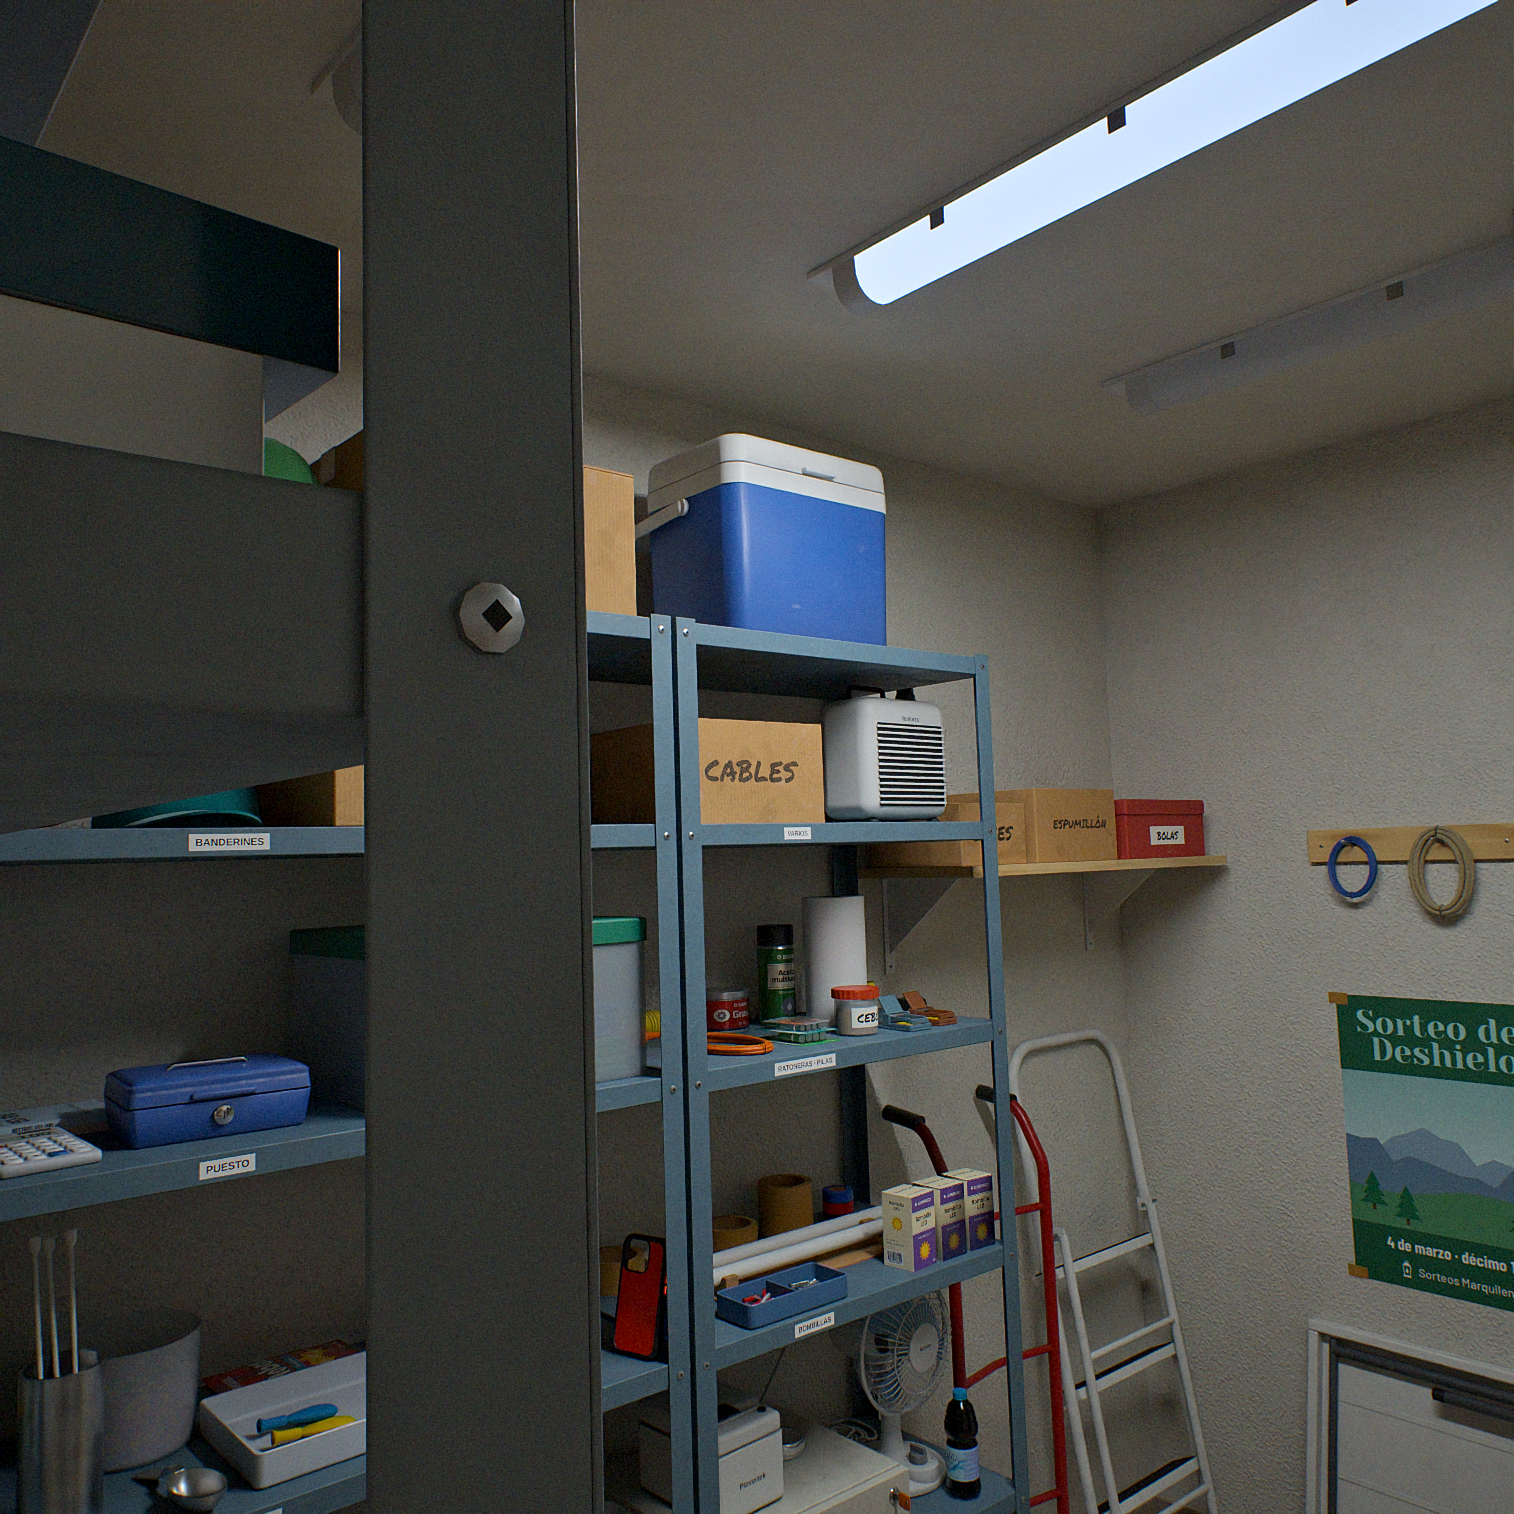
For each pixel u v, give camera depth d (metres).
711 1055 1.904
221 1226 1.714
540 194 0.192
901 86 1.425
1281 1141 2.800
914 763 2.200
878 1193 2.514
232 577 0.159
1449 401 2.514
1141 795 3.104
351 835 1.470
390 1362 0.161
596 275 1.859
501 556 0.182
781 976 2.214
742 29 1.318
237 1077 1.435
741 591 1.988
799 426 2.539
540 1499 0.172
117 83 1.374
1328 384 2.399
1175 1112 3.002
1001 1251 2.137
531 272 0.190
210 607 0.157
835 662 2.044
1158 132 1.437
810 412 2.461
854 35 1.333
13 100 0.506
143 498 0.153
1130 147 1.466
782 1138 2.367
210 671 0.157
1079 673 3.120
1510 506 2.487
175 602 0.155
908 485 2.770
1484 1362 2.461
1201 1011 2.960
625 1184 2.135
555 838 0.184
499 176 0.188
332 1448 1.428
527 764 0.182
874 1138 2.521
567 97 0.197
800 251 1.805
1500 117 1.524
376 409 0.172
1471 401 2.518
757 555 2.007
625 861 2.196
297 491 0.166
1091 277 1.917
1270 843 2.844
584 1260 0.180
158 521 0.154
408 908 0.168
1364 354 2.256
